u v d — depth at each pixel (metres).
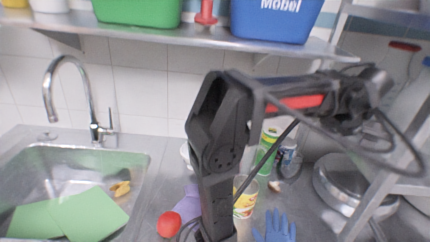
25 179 0.822
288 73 0.812
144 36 0.492
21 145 0.817
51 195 0.849
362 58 0.782
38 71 0.815
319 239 0.620
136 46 0.767
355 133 0.489
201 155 0.283
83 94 0.861
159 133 0.953
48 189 0.871
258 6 0.517
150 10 0.527
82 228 0.725
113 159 0.867
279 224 0.642
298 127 0.921
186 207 0.662
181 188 0.724
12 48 0.773
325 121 0.546
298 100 0.321
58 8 0.591
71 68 0.809
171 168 0.797
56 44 0.765
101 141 0.871
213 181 0.323
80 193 0.845
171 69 0.808
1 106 0.890
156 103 0.879
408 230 0.759
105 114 0.906
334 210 0.799
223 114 0.261
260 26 0.544
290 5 0.514
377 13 0.532
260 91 0.243
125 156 0.860
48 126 0.934
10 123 0.931
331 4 0.696
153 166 0.793
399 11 0.469
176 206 0.661
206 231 0.440
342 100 0.363
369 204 0.505
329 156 0.907
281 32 0.552
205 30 0.562
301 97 0.321
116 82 0.835
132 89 0.849
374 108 0.388
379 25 0.726
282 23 0.539
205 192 0.345
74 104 0.884
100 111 0.899
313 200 0.829
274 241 0.596
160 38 0.494
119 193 0.853
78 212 0.773
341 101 0.363
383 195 0.488
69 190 0.876
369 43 0.756
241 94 0.247
